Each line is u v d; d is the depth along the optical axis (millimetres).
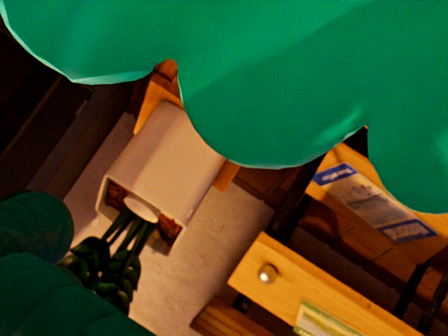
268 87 206
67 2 218
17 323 135
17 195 200
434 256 3165
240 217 3534
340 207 2878
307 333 2767
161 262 3426
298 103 202
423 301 3488
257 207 3558
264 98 205
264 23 213
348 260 3555
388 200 2669
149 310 3364
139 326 138
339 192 2789
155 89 2585
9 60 2893
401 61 196
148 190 2488
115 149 3539
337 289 2428
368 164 2589
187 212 2490
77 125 2862
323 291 2469
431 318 2448
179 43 215
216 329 3147
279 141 199
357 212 2827
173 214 2477
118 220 2615
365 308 2421
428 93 188
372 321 2449
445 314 3471
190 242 3468
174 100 2575
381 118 191
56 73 2102
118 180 2483
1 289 137
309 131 197
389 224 2777
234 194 3558
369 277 3548
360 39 204
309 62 206
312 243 3551
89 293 141
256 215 3547
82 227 3421
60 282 140
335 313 2545
